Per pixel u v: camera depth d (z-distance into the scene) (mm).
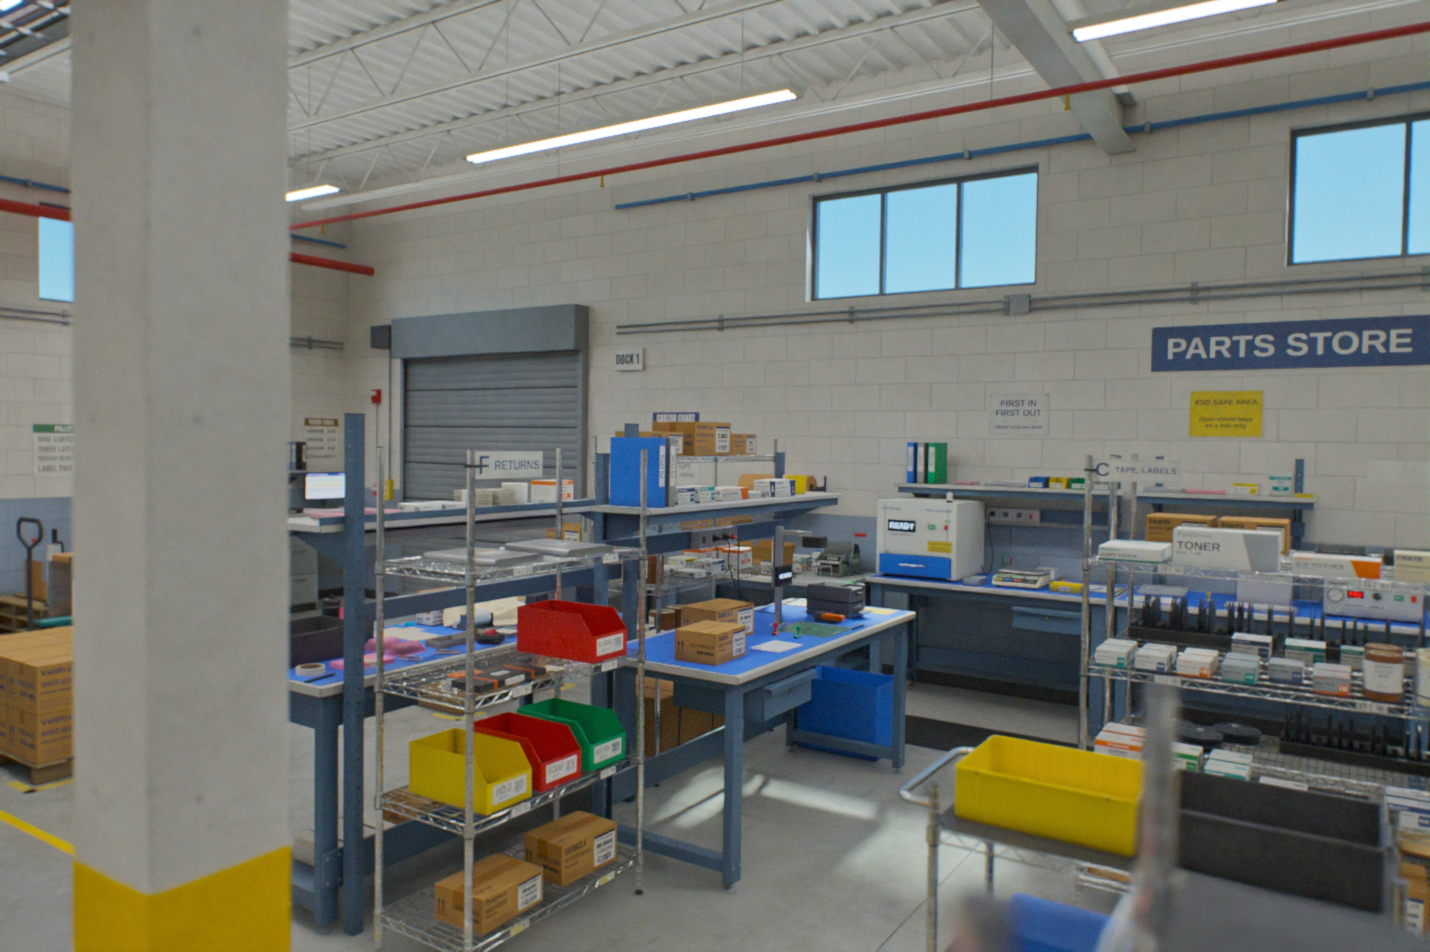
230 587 1335
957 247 7277
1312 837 1938
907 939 3561
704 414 8422
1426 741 5067
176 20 1253
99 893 1320
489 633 4240
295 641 3746
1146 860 769
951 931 3624
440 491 10175
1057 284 6803
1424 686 3198
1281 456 6087
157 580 1253
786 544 7492
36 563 7987
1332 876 1921
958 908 404
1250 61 4646
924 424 7347
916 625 7265
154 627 1251
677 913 3732
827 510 7799
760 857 4245
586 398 9108
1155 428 6478
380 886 3370
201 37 1280
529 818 4645
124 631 1275
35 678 4970
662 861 4191
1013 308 6910
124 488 1269
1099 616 5933
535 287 9461
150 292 1236
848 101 6611
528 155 9481
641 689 3859
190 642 1291
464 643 4225
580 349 9020
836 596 5105
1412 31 4303
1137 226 6516
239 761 1352
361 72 7646
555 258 9316
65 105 8466
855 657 7555
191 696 1294
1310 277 5987
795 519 7957
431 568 3250
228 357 1323
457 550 3476
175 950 1284
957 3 6186
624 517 4264
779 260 7996
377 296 10733
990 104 5316
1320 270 5958
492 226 9761
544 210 9381
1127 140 6289
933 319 7294
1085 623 3720
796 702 4292
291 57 7261
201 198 1286
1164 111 6415
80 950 1352
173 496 1267
